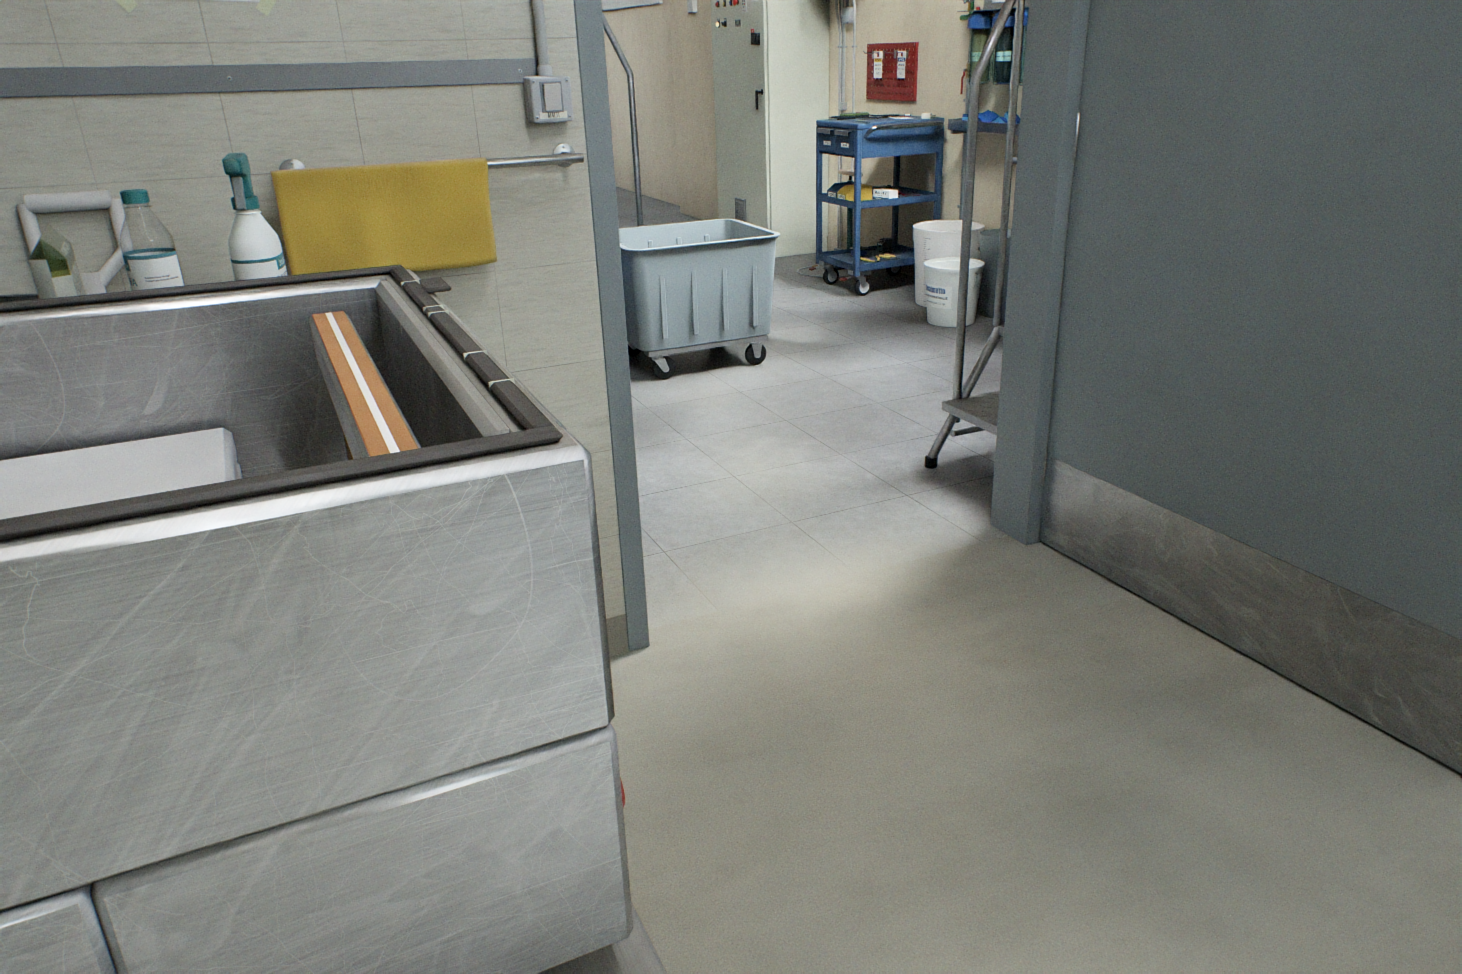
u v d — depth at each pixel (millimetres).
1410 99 1767
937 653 2343
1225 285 2153
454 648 367
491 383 422
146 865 348
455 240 1830
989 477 3279
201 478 549
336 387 490
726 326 4342
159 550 314
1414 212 1794
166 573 317
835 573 2711
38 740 318
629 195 9957
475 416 405
